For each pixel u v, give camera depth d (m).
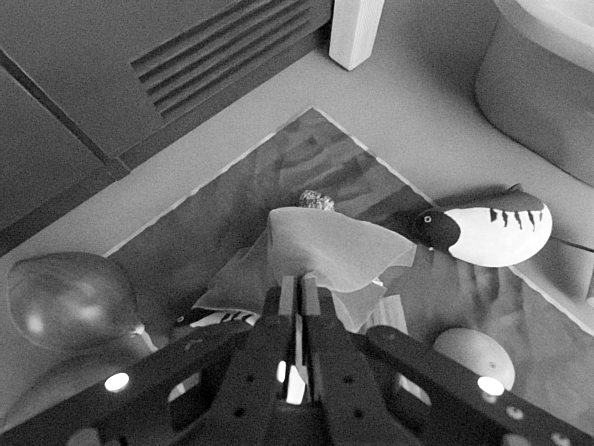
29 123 0.190
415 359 0.080
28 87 0.192
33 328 0.183
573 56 0.203
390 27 0.379
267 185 0.292
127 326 0.219
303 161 0.303
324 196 0.254
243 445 0.050
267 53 0.288
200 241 0.271
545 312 0.246
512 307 0.248
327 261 0.184
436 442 0.075
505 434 0.061
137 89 0.224
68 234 0.275
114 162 0.276
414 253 0.252
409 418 0.084
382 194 0.288
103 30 0.183
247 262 0.249
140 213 0.283
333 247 0.210
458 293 0.252
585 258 0.264
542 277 0.258
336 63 0.356
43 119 0.194
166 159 0.306
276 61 0.332
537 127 0.281
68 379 0.170
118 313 0.208
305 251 0.182
